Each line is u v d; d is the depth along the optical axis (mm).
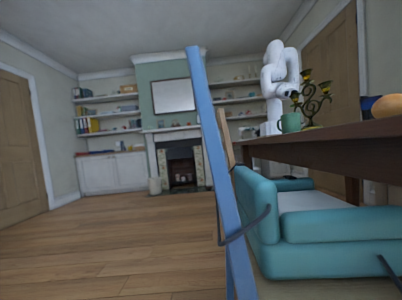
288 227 288
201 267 938
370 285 280
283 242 297
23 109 2155
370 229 274
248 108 3155
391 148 265
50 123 2516
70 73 2981
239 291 265
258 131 2744
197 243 1178
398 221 270
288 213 301
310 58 2087
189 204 2024
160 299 761
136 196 2667
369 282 285
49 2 1664
